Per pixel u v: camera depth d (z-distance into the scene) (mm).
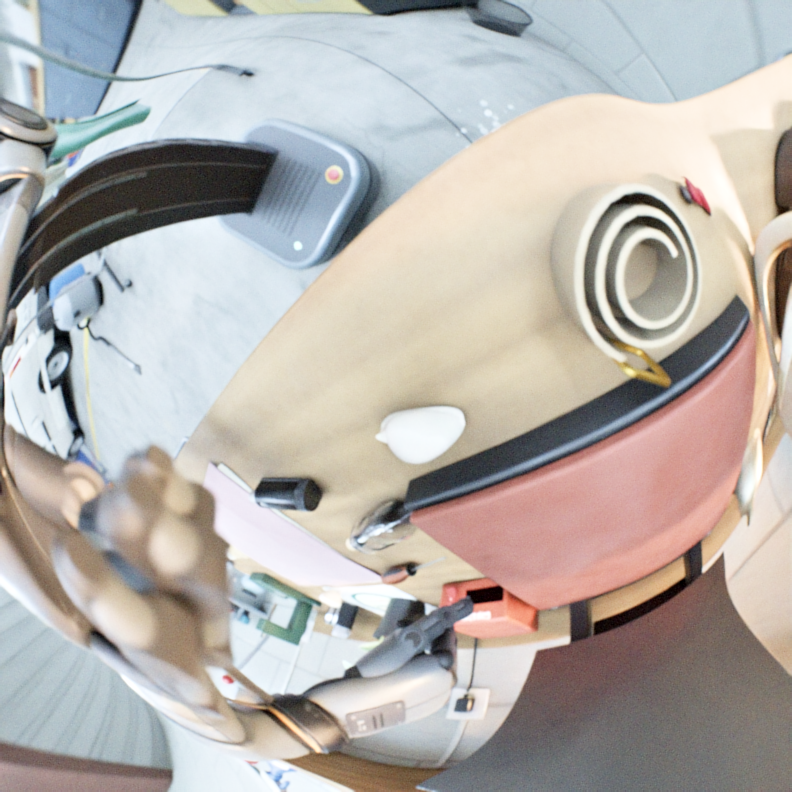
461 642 445
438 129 663
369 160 697
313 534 359
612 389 150
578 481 146
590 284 100
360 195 678
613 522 163
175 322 1356
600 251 86
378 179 757
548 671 187
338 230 733
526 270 127
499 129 90
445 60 461
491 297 140
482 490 180
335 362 186
